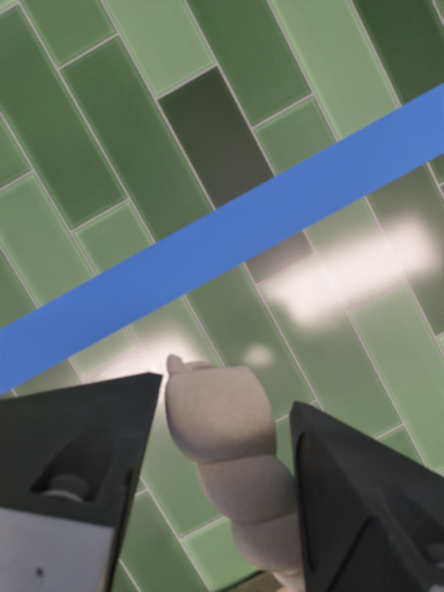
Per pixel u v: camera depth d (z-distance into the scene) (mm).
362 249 198
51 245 196
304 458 96
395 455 86
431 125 191
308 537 84
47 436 62
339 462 76
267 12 185
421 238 197
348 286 200
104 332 201
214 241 197
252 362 204
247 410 91
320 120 191
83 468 61
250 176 193
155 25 185
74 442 63
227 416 90
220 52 187
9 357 202
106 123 190
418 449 210
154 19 185
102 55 187
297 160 193
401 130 191
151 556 216
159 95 189
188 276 198
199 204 195
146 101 189
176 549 215
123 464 59
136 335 202
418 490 72
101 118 190
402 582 51
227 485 89
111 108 189
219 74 188
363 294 200
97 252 197
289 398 206
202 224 196
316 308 201
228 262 198
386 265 199
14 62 187
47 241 196
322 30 186
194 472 210
